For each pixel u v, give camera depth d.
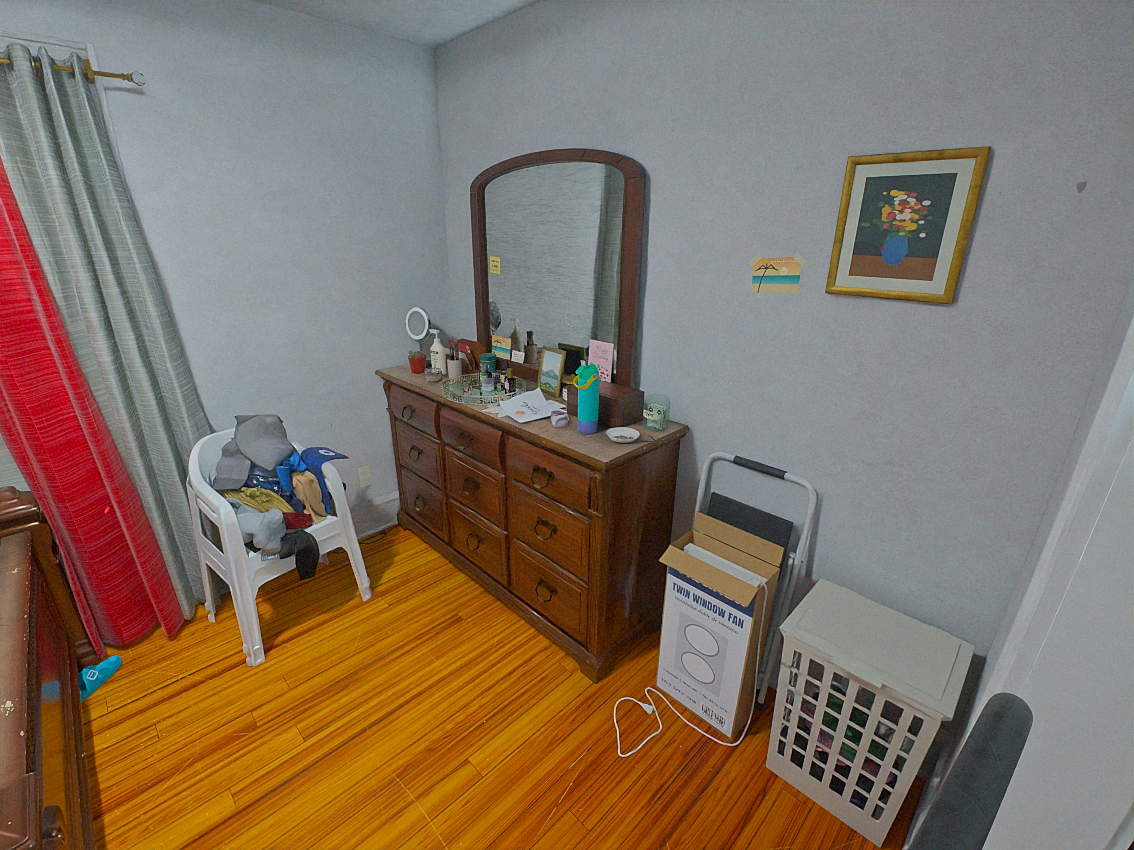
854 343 1.429
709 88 1.544
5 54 1.476
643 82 1.695
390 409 2.661
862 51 1.249
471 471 2.224
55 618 1.749
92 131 1.592
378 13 2.029
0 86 1.456
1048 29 1.012
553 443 1.720
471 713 1.781
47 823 0.843
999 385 1.217
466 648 2.064
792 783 1.540
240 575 1.865
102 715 1.739
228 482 2.008
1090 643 0.536
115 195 1.668
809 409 1.566
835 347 1.468
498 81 2.175
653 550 1.986
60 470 1.727
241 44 1.909
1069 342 1.108
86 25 1.610
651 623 2.101
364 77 2.244
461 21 2.113
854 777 1.374
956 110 1.150
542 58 1.975
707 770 1.590
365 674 1.935
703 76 1.548
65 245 1.631
